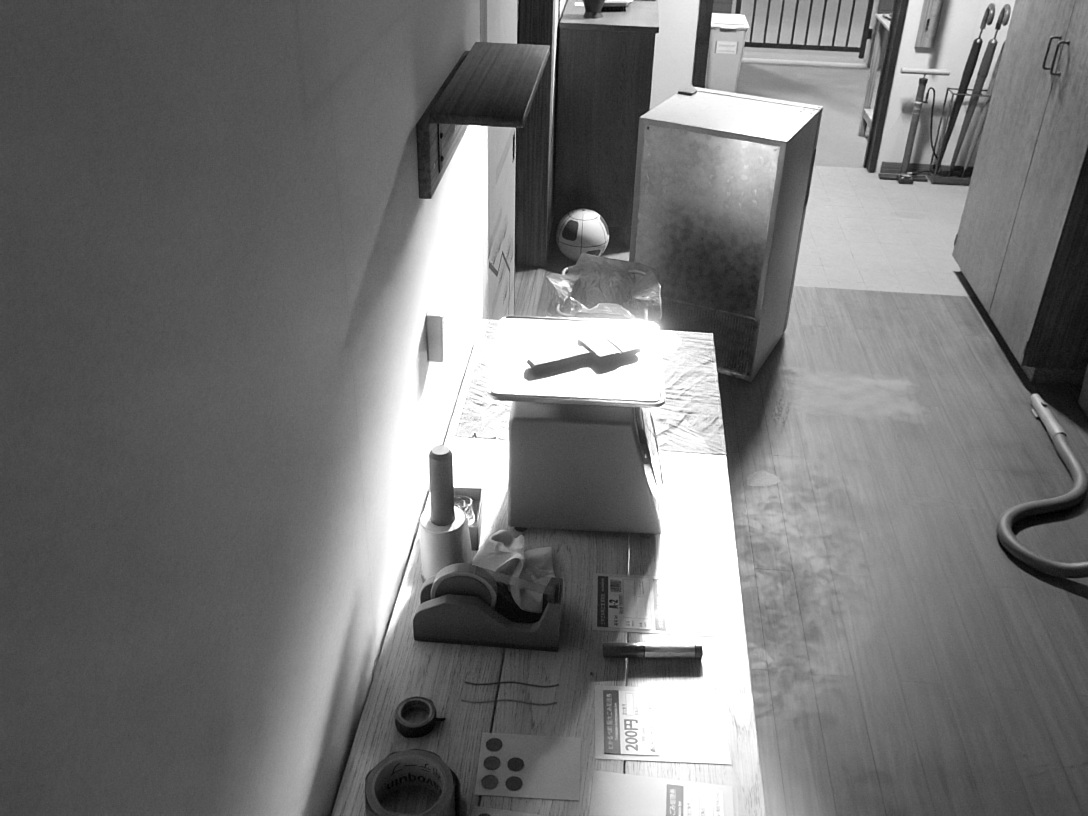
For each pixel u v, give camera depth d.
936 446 3.272
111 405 0.621
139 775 0.695
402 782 1.219
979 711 2.342
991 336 3.934
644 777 1.246
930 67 5.238
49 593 0.565
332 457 1.135
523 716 1.321
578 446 1.541
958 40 5.162
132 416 0.650
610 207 4.452
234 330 0.815
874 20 7.438
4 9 0.489
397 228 1.390
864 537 2.868
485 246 2.326
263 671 0.945
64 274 0.558
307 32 0.949
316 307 1.036
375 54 1.207
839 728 2.289
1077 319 3.500
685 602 1.510
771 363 3.702
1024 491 3.077
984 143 4.120
